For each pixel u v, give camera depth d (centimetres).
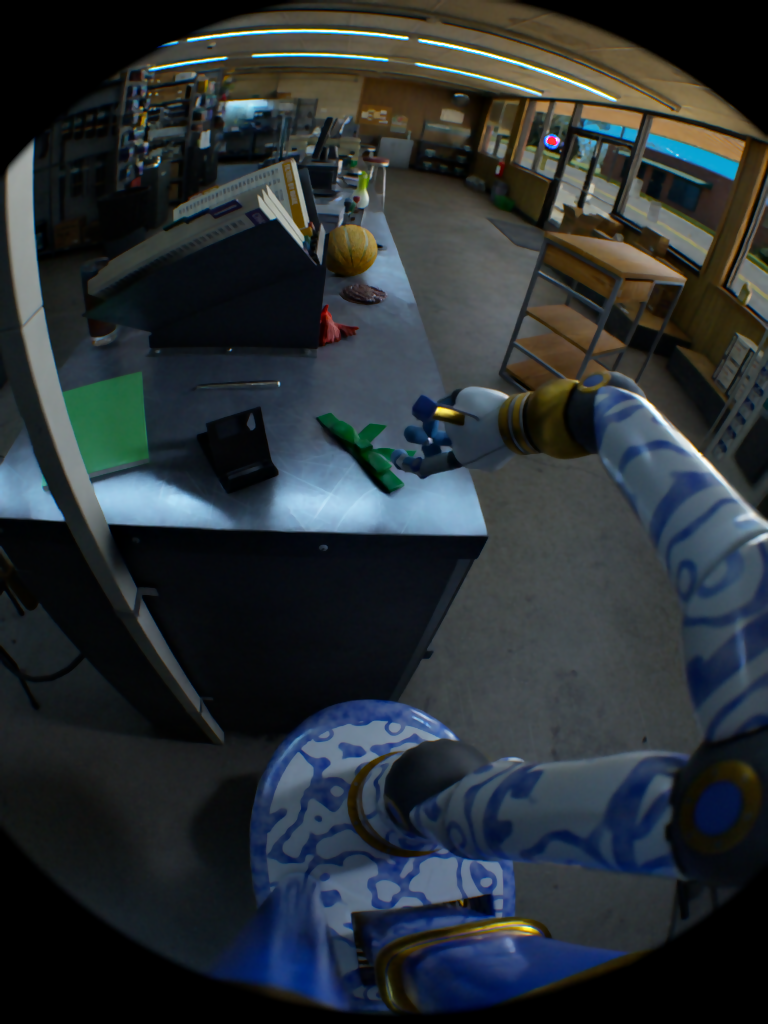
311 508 58.0
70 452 38.3
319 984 7.2
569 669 157.7
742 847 9.4
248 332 77.5
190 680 90.4
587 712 146.5
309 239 73.8
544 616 171.9
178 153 440.1
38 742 99.9
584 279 210.8
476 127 888.9
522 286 414.0
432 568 64.7
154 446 60.2
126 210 307.5
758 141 203.8
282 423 67.5
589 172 503.2
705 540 19.7
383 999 22.0
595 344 222.2
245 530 54.0
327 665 87.2
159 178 376.0
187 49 304.3
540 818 21.6
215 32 235.7
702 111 222.6
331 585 65.3
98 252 362.4
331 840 47.5
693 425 301.3
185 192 490.3
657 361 366.4
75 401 62.2
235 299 72.1
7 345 26.2
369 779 46.4
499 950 22.3
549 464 233.0
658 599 186.0
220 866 93.1
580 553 196.4
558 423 39.1
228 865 94.0
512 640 162.9
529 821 22.2
